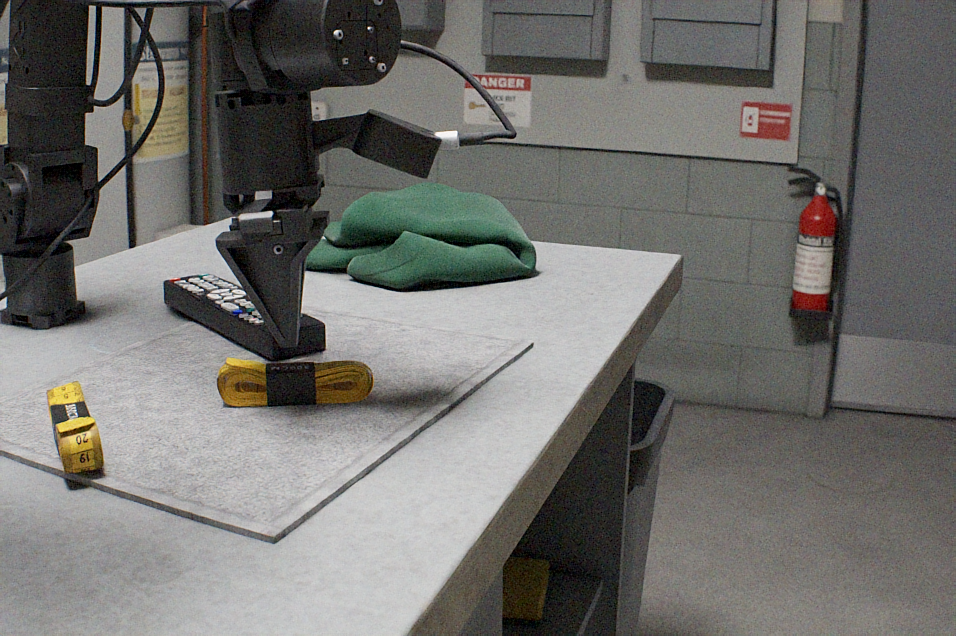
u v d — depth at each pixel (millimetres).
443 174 3152
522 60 2999
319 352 695
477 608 550
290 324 583
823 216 2799
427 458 542
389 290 890
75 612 359
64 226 711
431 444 561
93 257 2741
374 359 689
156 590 384
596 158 3029
